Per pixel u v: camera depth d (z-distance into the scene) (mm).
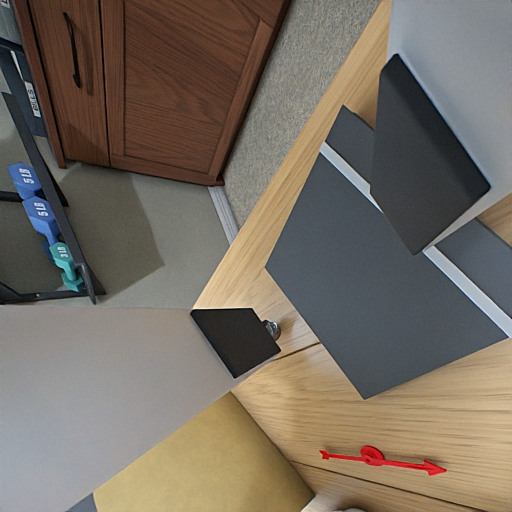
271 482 262
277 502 248
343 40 613
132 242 896
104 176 877
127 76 655
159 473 243
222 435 292
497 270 86
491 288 89
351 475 205
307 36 674
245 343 58
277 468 276
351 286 132
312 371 199
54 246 568
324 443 219
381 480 180
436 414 132
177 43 630
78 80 600
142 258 908
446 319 103
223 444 283
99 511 208
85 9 522
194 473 250
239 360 51
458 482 135
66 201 773
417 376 121
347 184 116
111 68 624
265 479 263
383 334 127
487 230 84
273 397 263
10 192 695
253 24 651
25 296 675
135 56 624
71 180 811
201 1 577
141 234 921
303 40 685
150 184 979
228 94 789
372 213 111
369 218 113
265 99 842
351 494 214
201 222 1095
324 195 126
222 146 951
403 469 161
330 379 186
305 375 208
